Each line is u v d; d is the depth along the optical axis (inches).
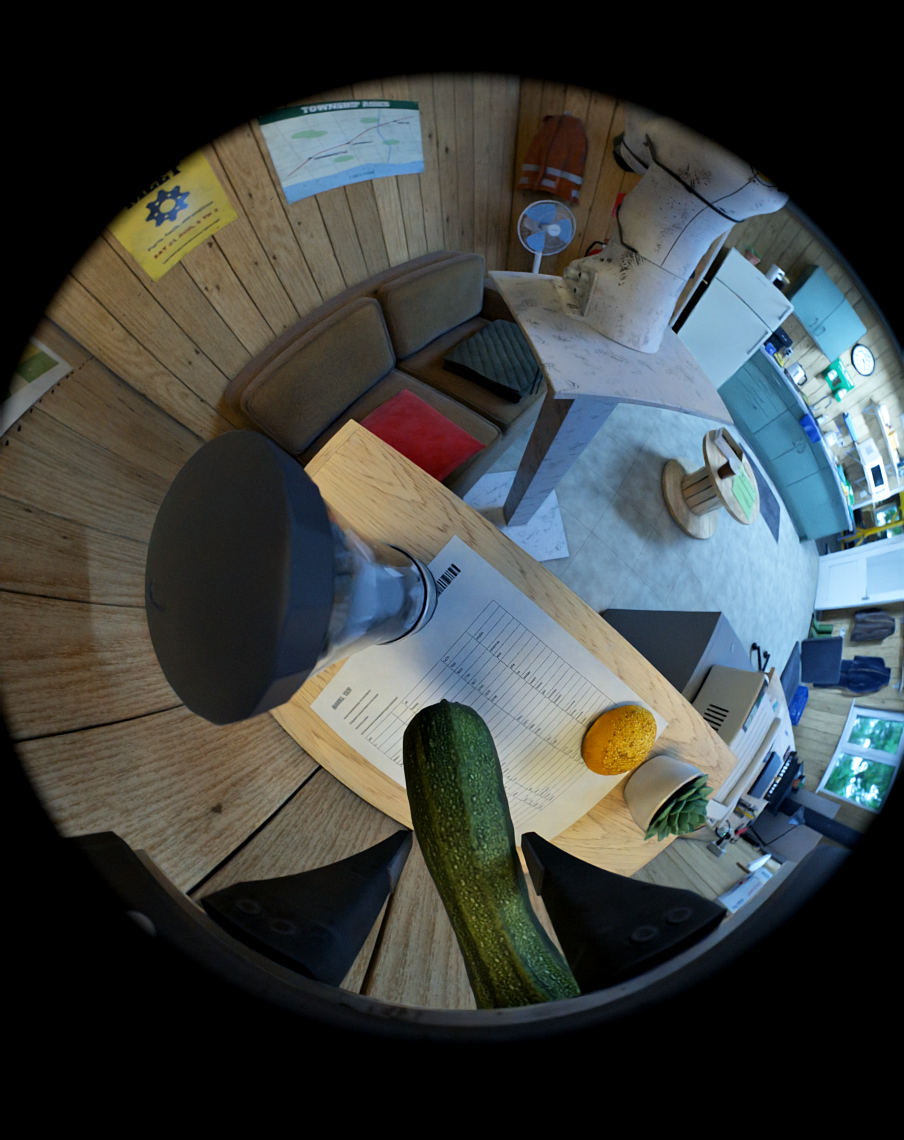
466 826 2.00
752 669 17.33
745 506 31.84
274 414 23.59
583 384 8.55
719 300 19.58
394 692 7.79
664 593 46.41
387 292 22.00
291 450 31.04
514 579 8.25
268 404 21.80
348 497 8.75
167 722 3.17
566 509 49.20
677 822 3.63
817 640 18.38
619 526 48.59
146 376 8.07
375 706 7.72
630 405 53.17
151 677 3.61
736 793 8.27
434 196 11.97
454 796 2.37
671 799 4.82
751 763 9.36
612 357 8.87
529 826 6.81
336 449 9.05
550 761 7.31
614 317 7.87
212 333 13.15
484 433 33.81
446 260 22.57
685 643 21.72
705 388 8.84
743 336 22.57
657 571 47.12
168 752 2.45
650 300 5.82
